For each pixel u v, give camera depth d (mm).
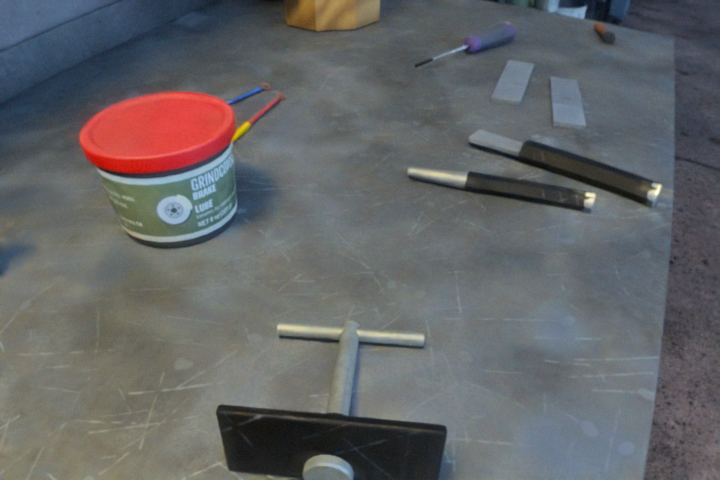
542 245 404
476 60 683
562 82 617
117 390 316
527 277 378
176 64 703
